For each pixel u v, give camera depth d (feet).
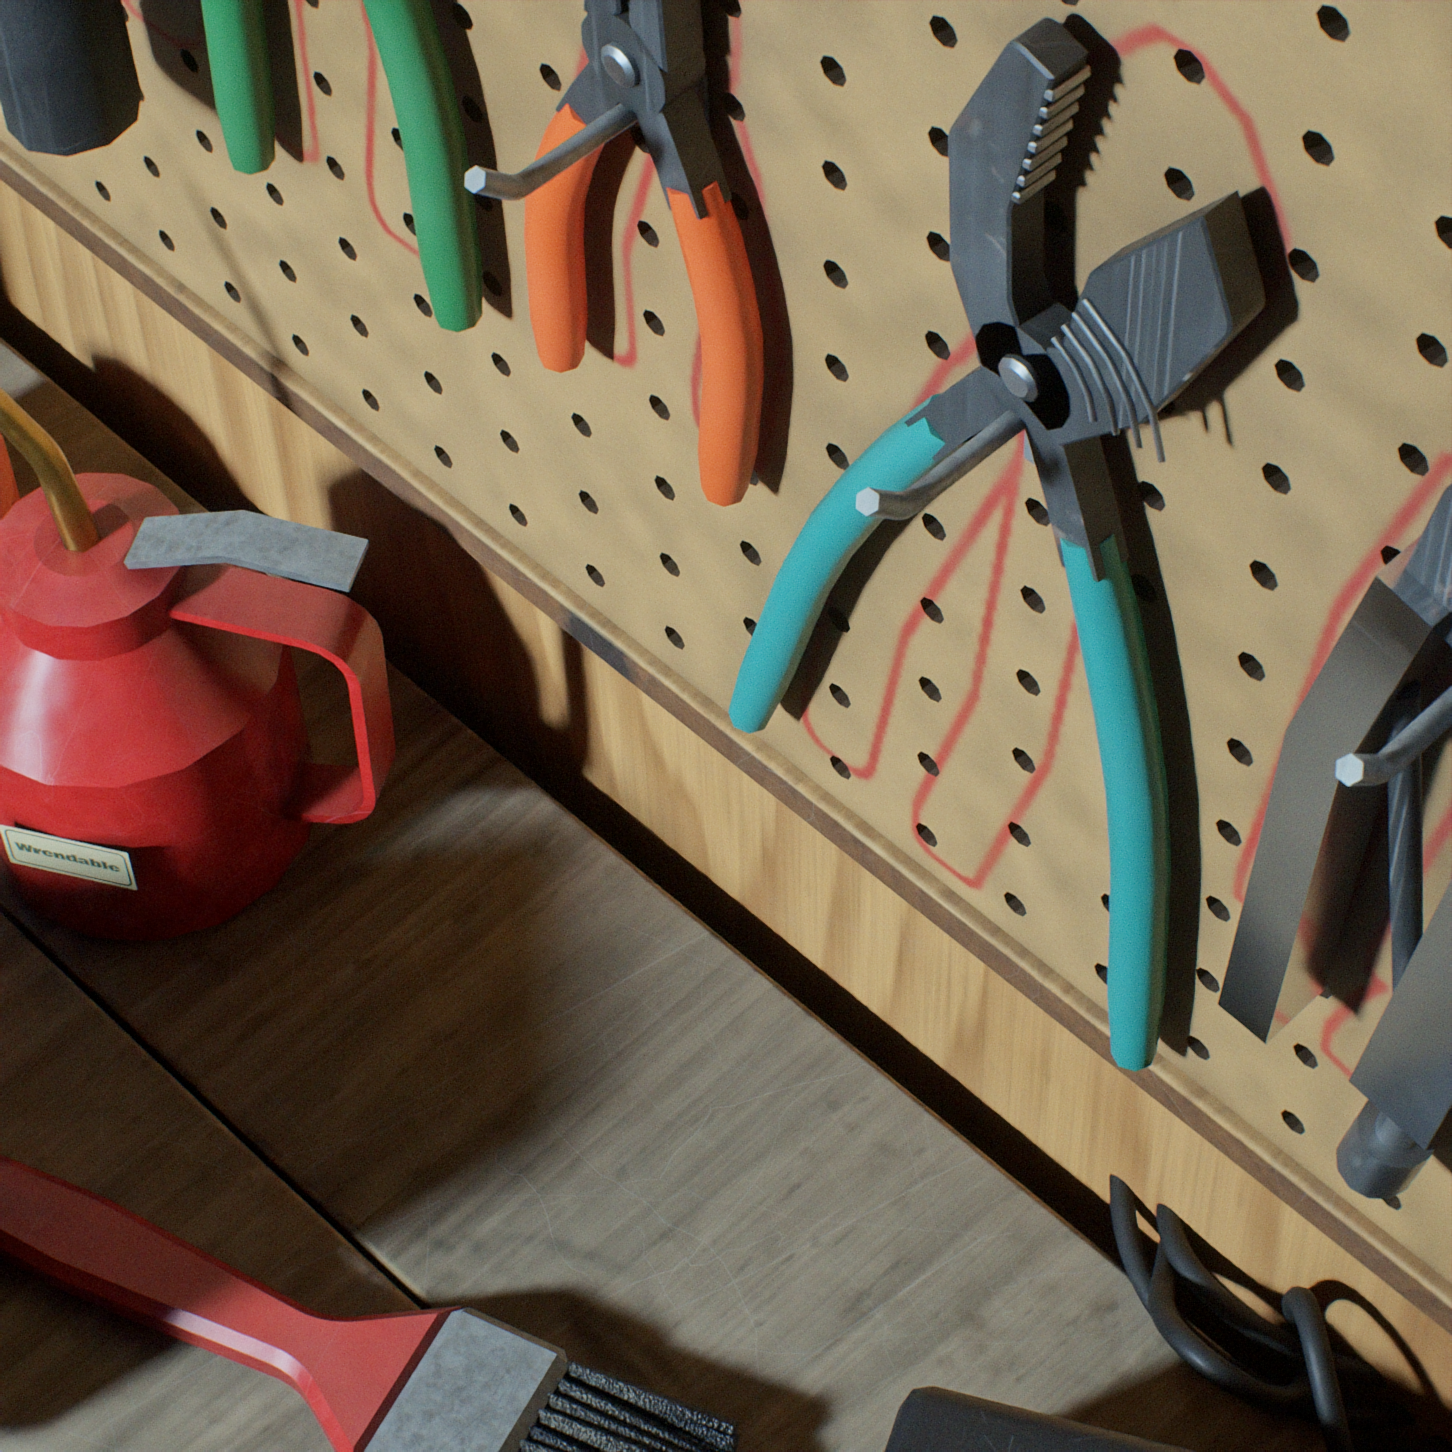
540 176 2.155
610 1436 2.726
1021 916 2.543
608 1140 2.940
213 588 2.861
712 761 2.977
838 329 2.249
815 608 2.419
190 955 3.057
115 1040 3.007
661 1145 2.936
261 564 2.774
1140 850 2.271
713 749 2.962
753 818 2.985
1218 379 1.982
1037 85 1.864
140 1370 2.825
